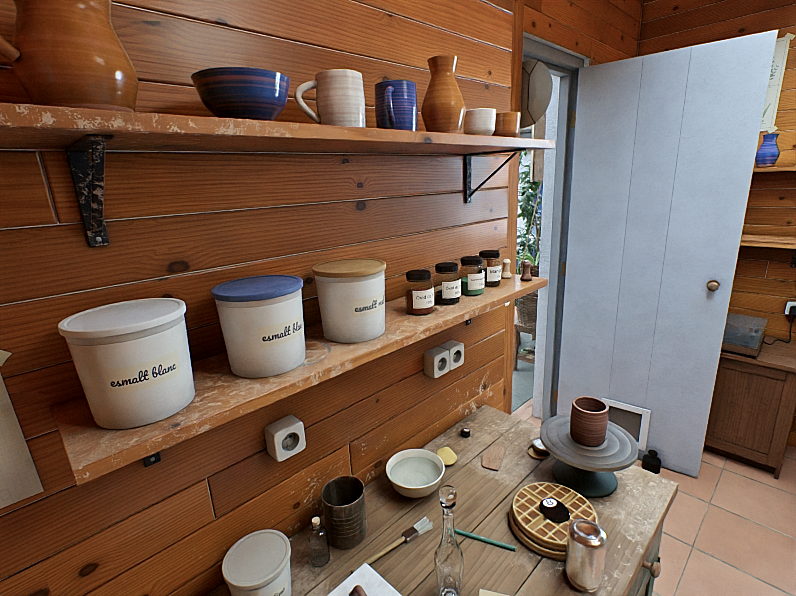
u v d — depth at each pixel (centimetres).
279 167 75.3
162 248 64.1
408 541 87.4
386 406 106.1
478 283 99.8
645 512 92.6
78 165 54.9
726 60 166.9
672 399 209.4
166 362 51.8
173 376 52.9
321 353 71.1
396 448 111.8
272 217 75.9
